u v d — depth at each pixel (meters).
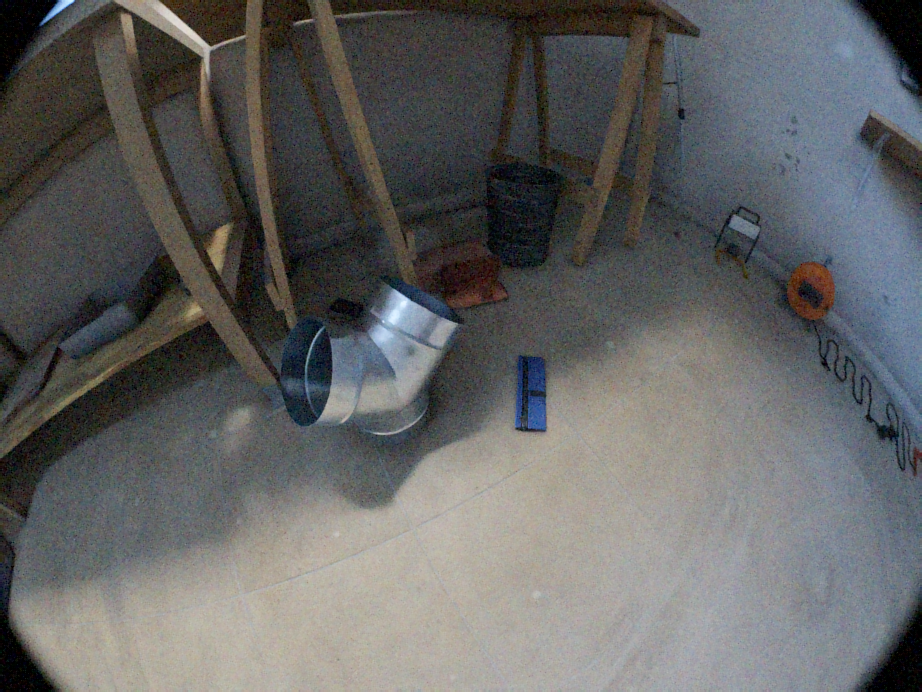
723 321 0.730
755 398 0.546
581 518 0.431
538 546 0.407
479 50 0.755
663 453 0.491
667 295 0.806
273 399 0.589
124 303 0.387
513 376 0.627
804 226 0.697
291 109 0.650
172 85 0.376
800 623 0.191
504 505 0.455
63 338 0.342
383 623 0.330
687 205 1.201
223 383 0.624
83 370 0.356
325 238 1.000
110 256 0.555
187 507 0.415
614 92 1.079
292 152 0.743
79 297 0.528
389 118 0.819
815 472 0.386
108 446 0.470
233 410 0.574
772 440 0.467
